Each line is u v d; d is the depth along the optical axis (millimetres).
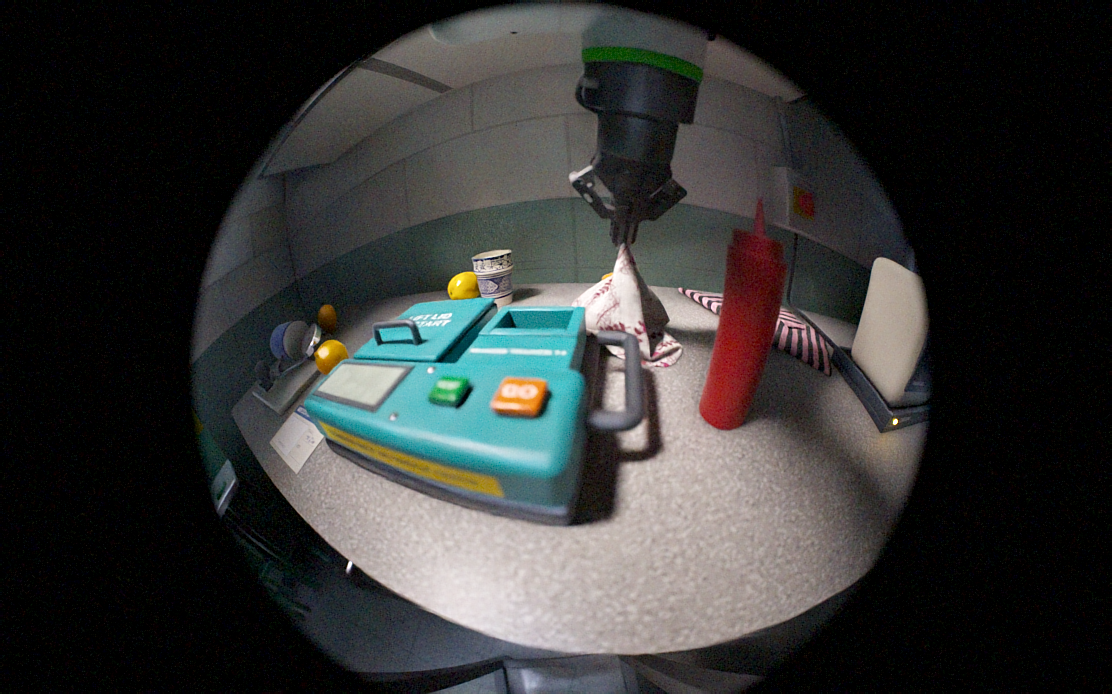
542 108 369
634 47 64
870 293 172
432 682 137
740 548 126
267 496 507
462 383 171
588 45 76
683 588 114
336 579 590
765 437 206
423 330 279
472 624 101
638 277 333
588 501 184
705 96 265
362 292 725
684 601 106
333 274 697
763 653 272
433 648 463
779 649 245
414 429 149
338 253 644
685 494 177
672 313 444
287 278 677
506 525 169
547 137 418
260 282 511
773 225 415
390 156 445
